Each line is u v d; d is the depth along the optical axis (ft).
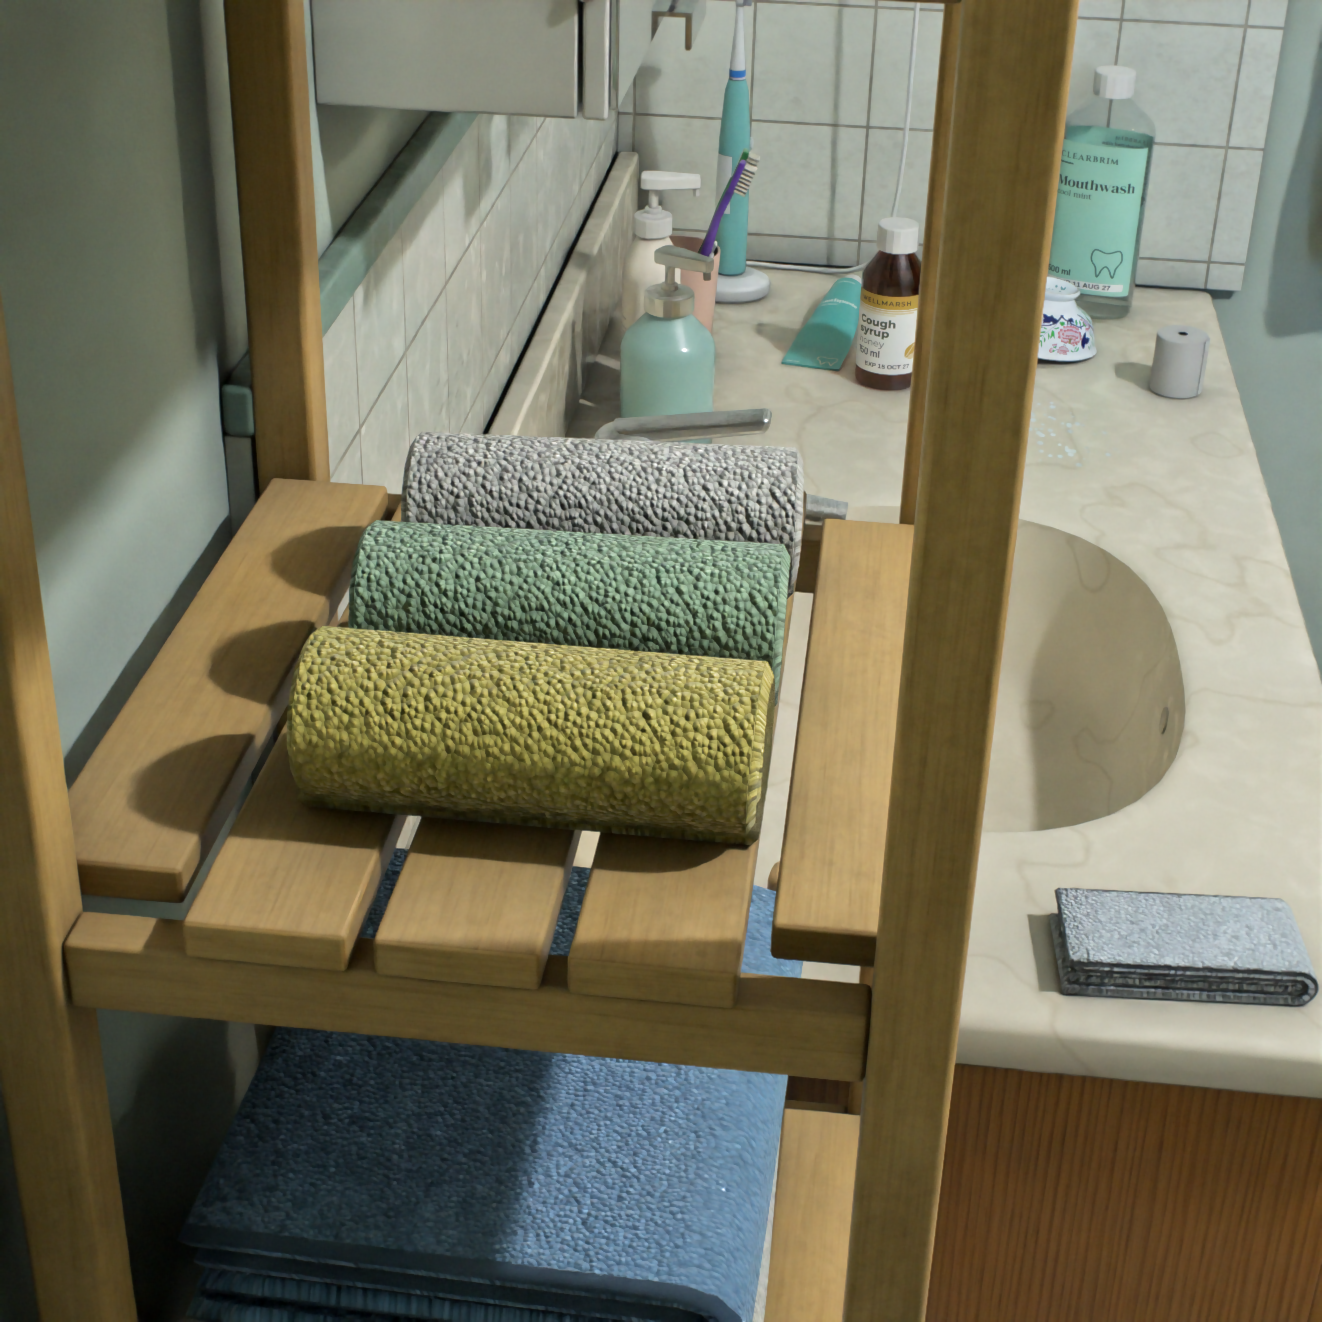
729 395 5.872
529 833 2.299
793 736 5.224
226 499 3.078
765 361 6.090
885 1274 2.265
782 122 6.589
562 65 3.296
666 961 2.114
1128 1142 3.707
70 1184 2.343
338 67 3.339
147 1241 2.988
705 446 2.744
